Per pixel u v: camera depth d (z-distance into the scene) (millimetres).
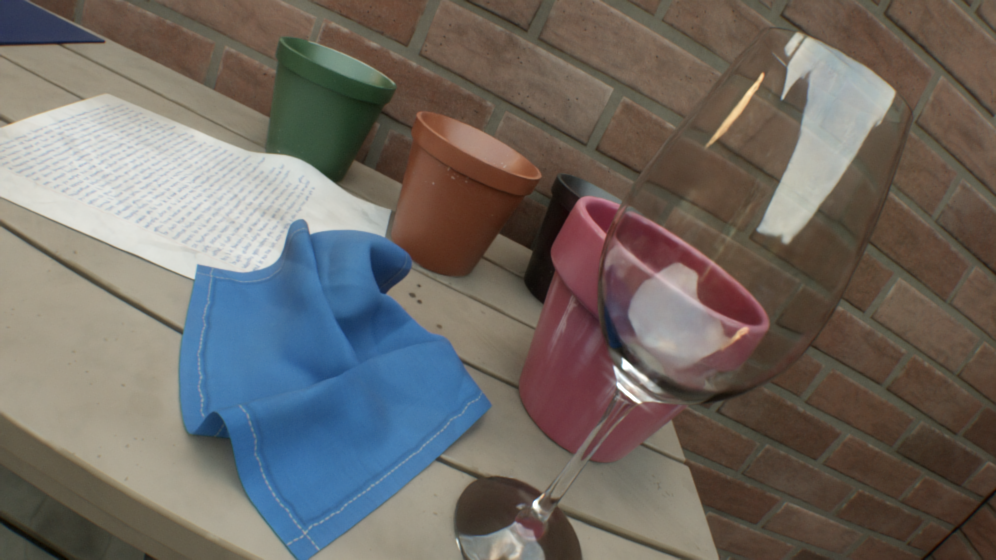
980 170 517
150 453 176
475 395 279
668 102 534
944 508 724
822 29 485
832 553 777
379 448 234
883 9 470
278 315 269
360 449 225
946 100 494
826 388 650
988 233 544
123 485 160
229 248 311
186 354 223
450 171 378
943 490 709
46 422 161
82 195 278
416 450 245
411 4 518
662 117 542
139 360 208
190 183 352
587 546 244
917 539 754
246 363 239
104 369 194
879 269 580
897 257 571
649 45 514
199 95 514
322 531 186
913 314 597
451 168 377
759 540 767
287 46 405
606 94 536
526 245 610
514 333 401
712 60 514
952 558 722
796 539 763
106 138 344
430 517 218
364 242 281
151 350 216
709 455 706
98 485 159
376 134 575
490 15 518
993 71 472
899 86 496
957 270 568
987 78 476
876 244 568
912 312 596
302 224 286
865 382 644
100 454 164
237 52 549
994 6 447
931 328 602
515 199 407
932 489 709
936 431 664
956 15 457
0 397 157
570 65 529
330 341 244
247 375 233
